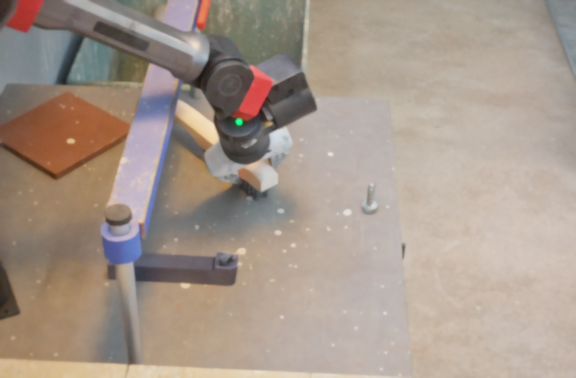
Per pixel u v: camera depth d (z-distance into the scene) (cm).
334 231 121.9
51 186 127.5
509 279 224.3
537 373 201.6
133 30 93.8
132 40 94.4
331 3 333.3
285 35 241.2
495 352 205.9
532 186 253.2
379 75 295.8
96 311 109.5
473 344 207.6
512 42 315.0
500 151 265.5
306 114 108.7
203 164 132.4
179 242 119.4
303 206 125.8
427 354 204.9
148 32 94.9
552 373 201.7
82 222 121.9
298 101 106.8
